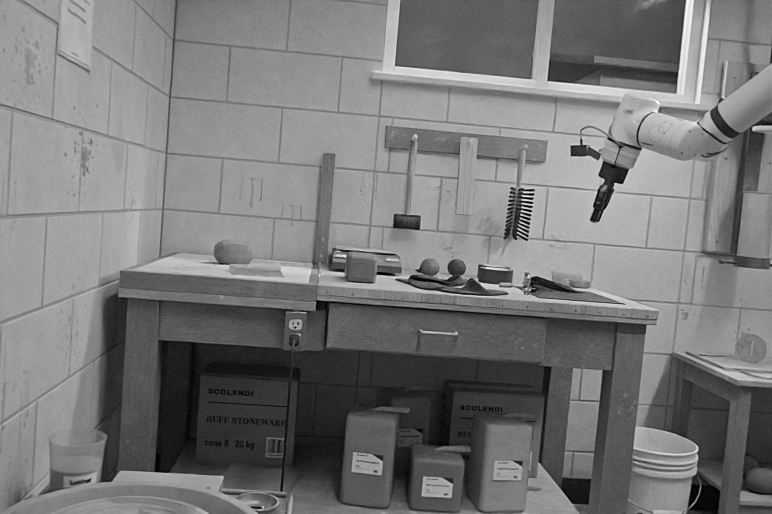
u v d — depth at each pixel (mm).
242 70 2696
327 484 2388
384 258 2530
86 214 1872
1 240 1388
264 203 2735
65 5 1610
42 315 1622
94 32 1816
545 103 2784
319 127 2730
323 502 2243
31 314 1561
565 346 2160
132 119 2216
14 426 1517
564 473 2891
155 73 2450
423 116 2755
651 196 2841
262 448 2508
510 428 2257
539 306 2113
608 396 2186
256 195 2731
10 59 1366
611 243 2840
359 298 2076
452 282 2274
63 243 1717
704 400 2911
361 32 2717
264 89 2706
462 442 2563
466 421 2559
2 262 1400
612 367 2173
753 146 2776
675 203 2847
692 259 2868
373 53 2726
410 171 2703
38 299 1592
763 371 2561
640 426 2900
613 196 2828
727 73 2791
